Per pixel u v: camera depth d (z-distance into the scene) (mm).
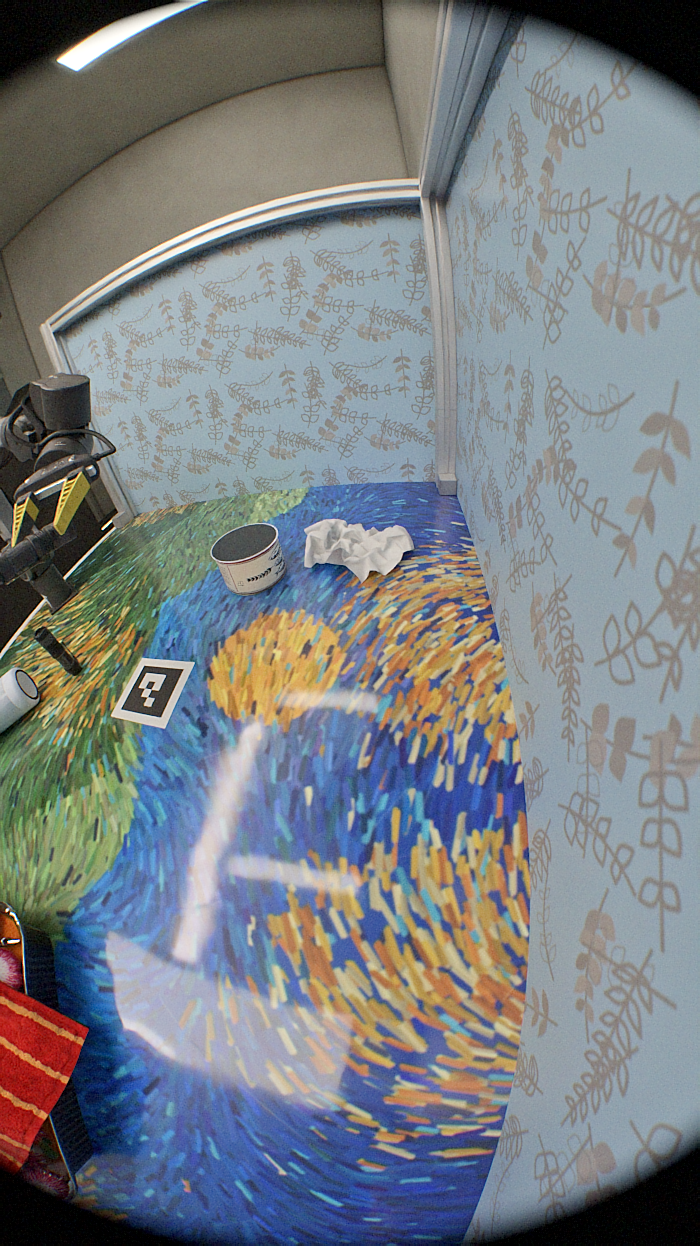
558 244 90
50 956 140
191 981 152
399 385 545
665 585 95
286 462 710
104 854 232
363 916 189
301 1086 86
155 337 493
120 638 461
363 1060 102
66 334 457
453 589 428
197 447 700
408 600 425
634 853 88
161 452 714
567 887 131
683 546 82
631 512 114
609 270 67
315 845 236
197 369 554
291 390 582
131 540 730
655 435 86
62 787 285
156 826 255
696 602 77
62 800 273
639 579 113
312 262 378
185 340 503
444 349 454
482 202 145
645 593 109
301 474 728
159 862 229
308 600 454
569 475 172
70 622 522
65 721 355
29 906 177
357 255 361
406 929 177
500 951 149
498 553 359
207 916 195
